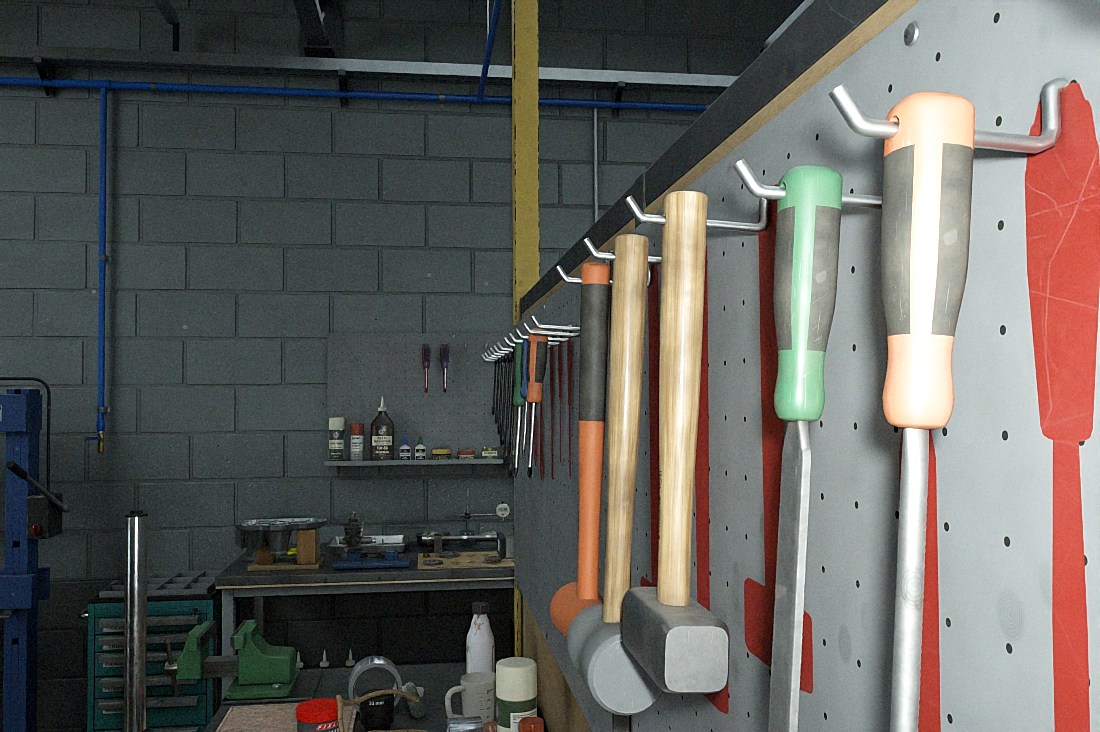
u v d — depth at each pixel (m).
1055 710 0.299
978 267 0.342
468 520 3.831
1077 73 0.290
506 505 3.842
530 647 1.953
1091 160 0.282
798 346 0.368
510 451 1.565
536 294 1.848
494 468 3.996
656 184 0.900
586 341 0.801
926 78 0.377
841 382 0.454
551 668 1.635
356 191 3.950
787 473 0.377
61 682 3.732
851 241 0.443
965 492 0.351
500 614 3.983
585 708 1.172
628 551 0.660
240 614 3.834
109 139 3.818
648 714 0.844
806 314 0.365
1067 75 0.295
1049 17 0.303
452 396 3.959
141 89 3.799
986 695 0.338
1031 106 0.312
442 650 3.943
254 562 3.346
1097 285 0.280
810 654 0.489
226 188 3.877
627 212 1.027
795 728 0.361
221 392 3.850
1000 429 0.329
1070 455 0.292
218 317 3.857
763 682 0.559
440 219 3.995
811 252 0.365
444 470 3.967
